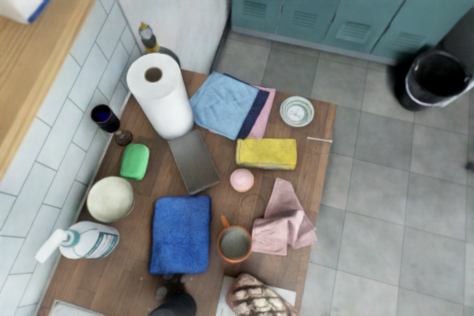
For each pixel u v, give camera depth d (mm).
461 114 1832
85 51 639
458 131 1797
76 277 720
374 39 1765
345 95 1883
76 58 617
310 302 1515
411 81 1669
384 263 1569
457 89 1642
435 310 1497
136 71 631
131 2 783
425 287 1530
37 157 579
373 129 1808
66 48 291
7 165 258
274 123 841
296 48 1998
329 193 1688
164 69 628
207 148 820
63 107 616
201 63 1606
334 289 1532
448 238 1604
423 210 1653
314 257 1582
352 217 1645
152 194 782
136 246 741
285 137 828
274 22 1847
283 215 736
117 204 761
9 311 611
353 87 1900
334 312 1499
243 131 818
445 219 1636
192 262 715
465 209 1652
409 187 1694
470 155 1749
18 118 256
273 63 1963
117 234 731
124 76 826
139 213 766
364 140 1786
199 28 1415
